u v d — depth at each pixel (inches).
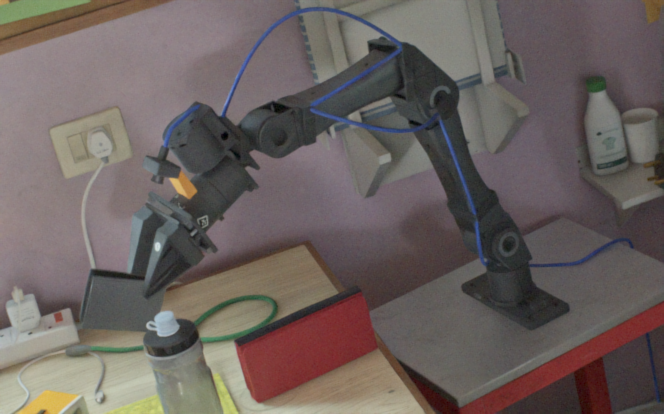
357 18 86.10
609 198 108.55
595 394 110.40
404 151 108.25
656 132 110.39
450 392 91.22
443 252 111.79
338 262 109.84
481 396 91.29
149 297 84.29
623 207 106.66
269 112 86.30
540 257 102.76
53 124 101.17
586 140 111.87
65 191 102.87
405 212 109.94
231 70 103.15
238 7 101.87
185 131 83.14
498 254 95.12
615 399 119.91
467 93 108.07
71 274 104.88
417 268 111.65
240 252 107.61
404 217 110.05
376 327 99.66
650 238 115.99
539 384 93.12
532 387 92.93
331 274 99.81
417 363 94.80
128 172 103.58
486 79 105.47
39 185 102.26
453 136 91.88
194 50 102.04
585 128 109.65
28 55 99.27
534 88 109.43
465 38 104.58
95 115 101.40
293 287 99.46
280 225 107.74
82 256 104.66
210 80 103.00
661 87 110.56
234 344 94.80
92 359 97.17
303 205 107.70
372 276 110.91
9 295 104.21
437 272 112.19
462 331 96.86
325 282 99.07
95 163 102.45
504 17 107.07
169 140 83.38
